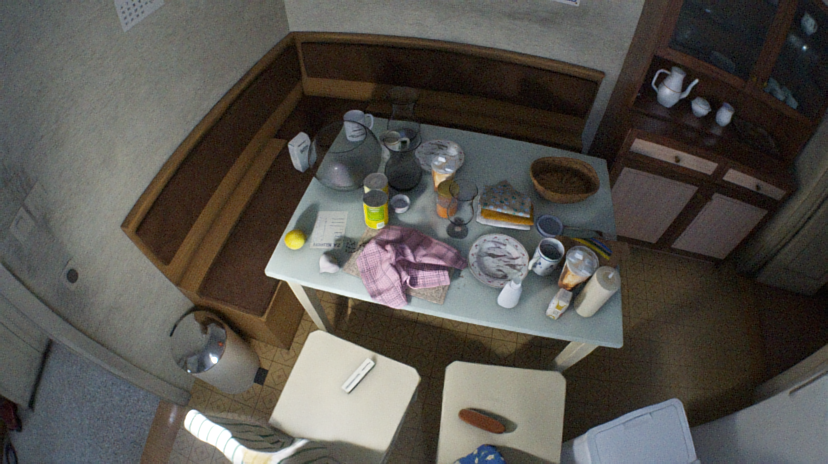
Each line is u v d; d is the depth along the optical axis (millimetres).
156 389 1234
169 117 1146
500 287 1038
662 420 971
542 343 1718
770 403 864
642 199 1681
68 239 780
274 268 1077
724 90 1414
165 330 1310
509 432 1072
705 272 1954
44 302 683
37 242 649
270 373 1595
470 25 1606
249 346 1594
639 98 1484
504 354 1687
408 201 1208
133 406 1404
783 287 1834
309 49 1823
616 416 1489
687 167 1447
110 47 767
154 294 1229
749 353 1613
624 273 1952
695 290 1880
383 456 1028
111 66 801
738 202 1490
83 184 814
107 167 905
